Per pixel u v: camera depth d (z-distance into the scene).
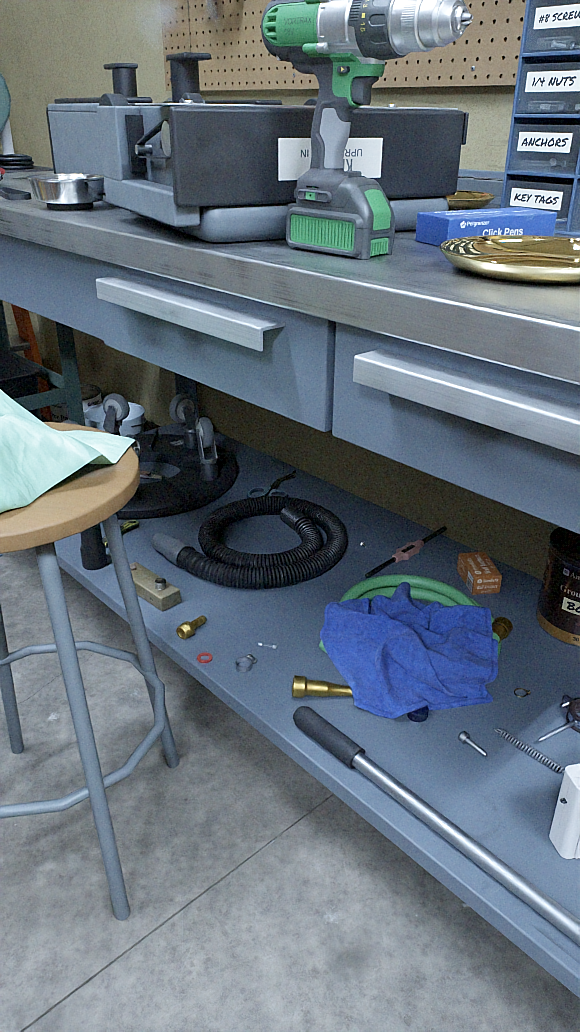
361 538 1.631
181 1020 0.952
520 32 1.208
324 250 0.766
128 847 1.173
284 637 1.319
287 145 0.797
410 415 0.682
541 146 0.904
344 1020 0.954
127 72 1.330
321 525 1.638
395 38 0.655
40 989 0.984
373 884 1.122
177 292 0.887
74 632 1.654
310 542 1.532
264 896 1.103
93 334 1.088
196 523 1.682
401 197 0.891
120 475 0.909
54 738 1.375
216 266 0.785
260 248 0.801
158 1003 0.970
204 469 1.805
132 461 0.950
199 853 1.165
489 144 1.331
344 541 1.554
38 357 2.585
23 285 1.208
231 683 1.212
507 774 1.051
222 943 1.040
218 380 0.883
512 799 1.013
